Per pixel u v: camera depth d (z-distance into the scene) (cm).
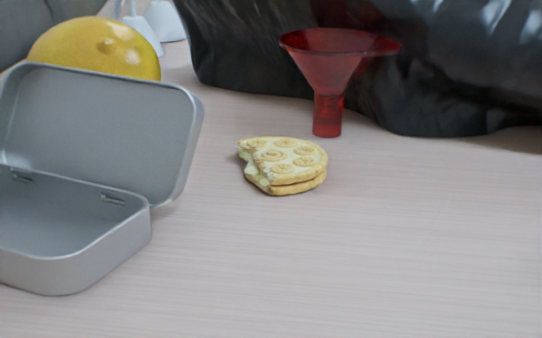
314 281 27.2
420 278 27.5
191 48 48.4
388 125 40.6
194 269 27.9
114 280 27.1
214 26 45.7
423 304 26.0
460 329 24.7
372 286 27.0
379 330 24.6
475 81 37.2
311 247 29.5
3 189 33.2
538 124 41.6
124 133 31.9
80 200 31.4
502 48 35.5
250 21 43.1
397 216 31.9
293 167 33.4
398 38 38.0
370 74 40.2
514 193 34.1
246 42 45.3
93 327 24.6
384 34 38.6
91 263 26.3
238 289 26.7
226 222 31.2
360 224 31.2
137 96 31.7
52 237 29.8
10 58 52.1
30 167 33.6
